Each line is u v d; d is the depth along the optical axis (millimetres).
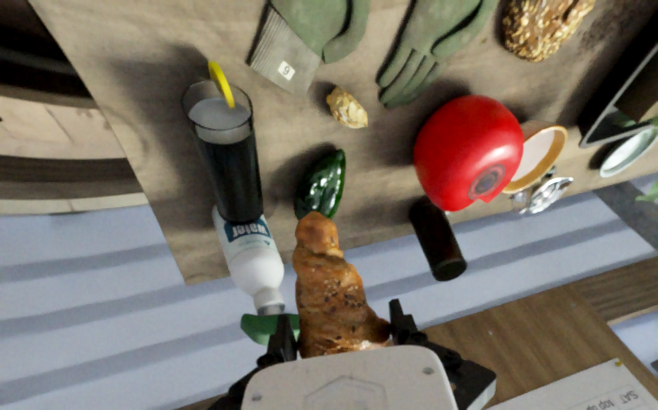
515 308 791
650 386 733
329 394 176
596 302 842
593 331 784
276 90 453
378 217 707
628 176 951
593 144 710
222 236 518
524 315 785
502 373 709
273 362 222
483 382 200
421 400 167
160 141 452
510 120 513
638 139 824
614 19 583
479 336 745
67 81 1047
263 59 417
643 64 609
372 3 426
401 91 507
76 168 856
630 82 625
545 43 511
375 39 453
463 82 545
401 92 508
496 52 531
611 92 648
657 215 1035
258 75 434
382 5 431
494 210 840
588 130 675
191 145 468
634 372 745
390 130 560
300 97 470
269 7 391
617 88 640
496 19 498
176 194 513
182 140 459
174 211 533
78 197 860
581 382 717
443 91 543
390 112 536
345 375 183
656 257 933
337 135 532
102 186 855
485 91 572
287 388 182
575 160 807
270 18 396
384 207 691
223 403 210
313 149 536
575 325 787
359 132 542
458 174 522
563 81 622
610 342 775
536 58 531
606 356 756
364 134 548
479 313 774
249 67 425
